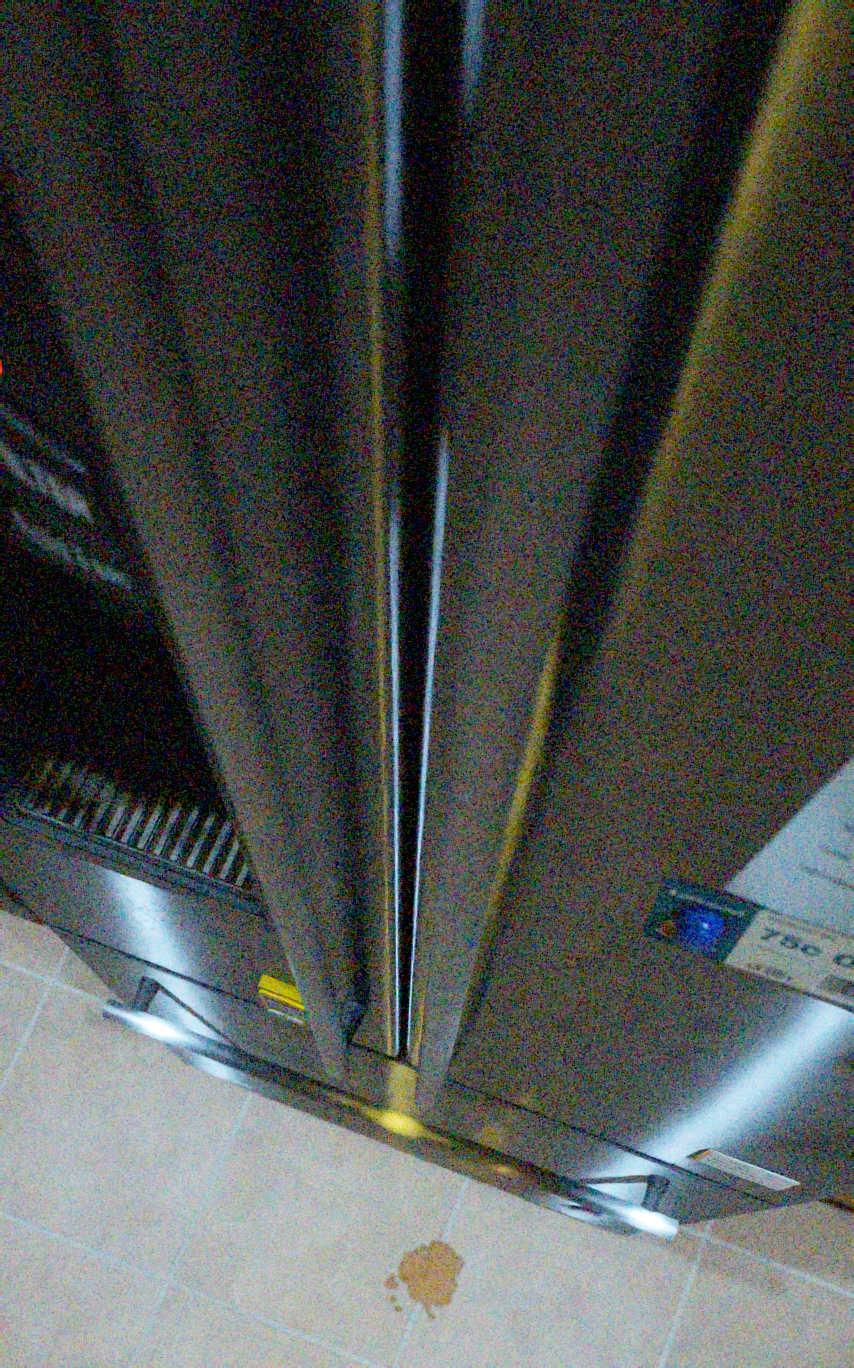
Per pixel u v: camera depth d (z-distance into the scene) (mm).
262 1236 1565
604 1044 605
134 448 197
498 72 193
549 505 167
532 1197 1429
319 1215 1570
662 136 139
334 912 564
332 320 224
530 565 178
